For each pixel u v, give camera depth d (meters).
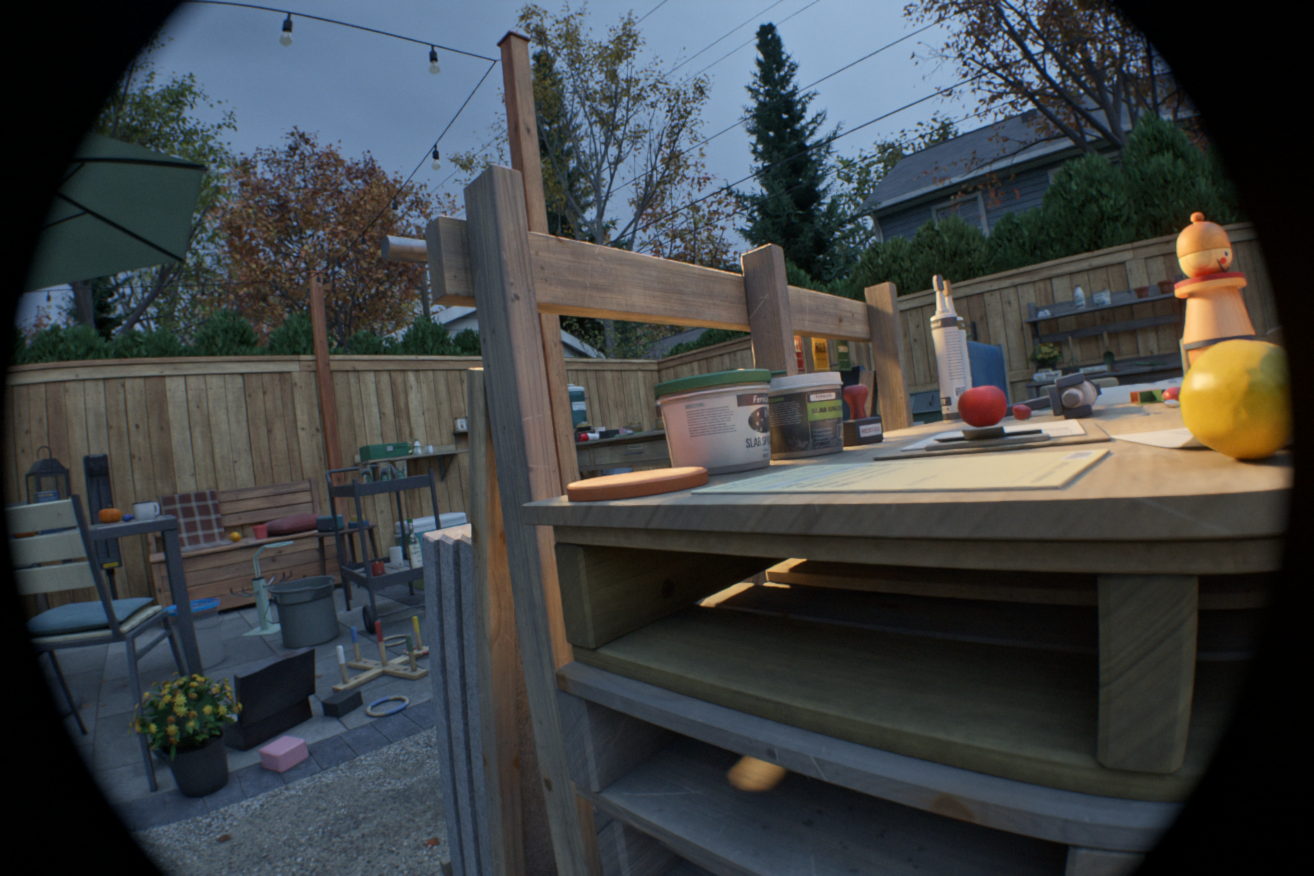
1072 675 0.295
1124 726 0.204
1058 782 0.227
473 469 0.634
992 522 0.223
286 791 1.343
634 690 0.410
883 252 6.241
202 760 1.306
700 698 0.381
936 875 0.310
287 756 1.464
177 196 2.149
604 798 0.453
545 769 0.592
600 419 6.740
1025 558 0.230
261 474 4.202
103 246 2.465
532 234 0.656
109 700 1.973
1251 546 0.169
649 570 0.506
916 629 0.450
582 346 9.921
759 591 0.620
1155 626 0.195
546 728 0.580
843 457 0.545
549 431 0.575
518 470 0.565
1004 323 4.621
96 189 2.049
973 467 0.310
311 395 4.502
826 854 0.348
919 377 5.190
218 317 5.013
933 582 0.574
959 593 0.555
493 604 0.647
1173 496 0.176
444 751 0.772
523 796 0.769
